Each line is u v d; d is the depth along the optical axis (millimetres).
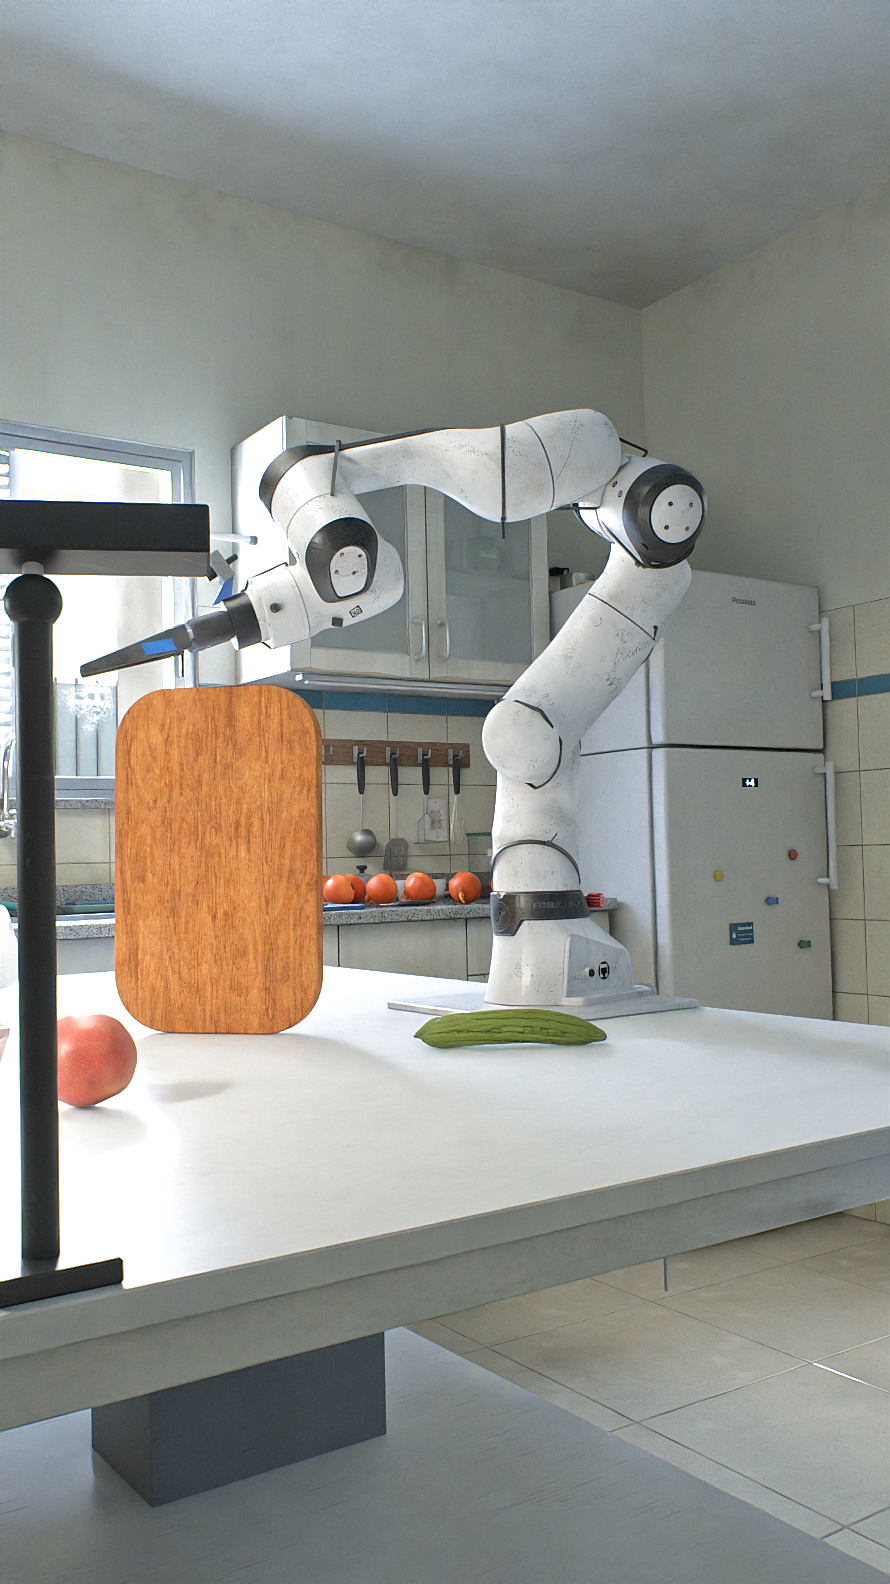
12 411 3142
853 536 3592
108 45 2843
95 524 639
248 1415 1652
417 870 3714
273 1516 1551
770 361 3837
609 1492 1590
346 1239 688
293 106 3090
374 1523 1529
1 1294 592
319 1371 1712
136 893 1549
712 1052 1296
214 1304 639
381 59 2916
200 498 3401
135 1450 1620
